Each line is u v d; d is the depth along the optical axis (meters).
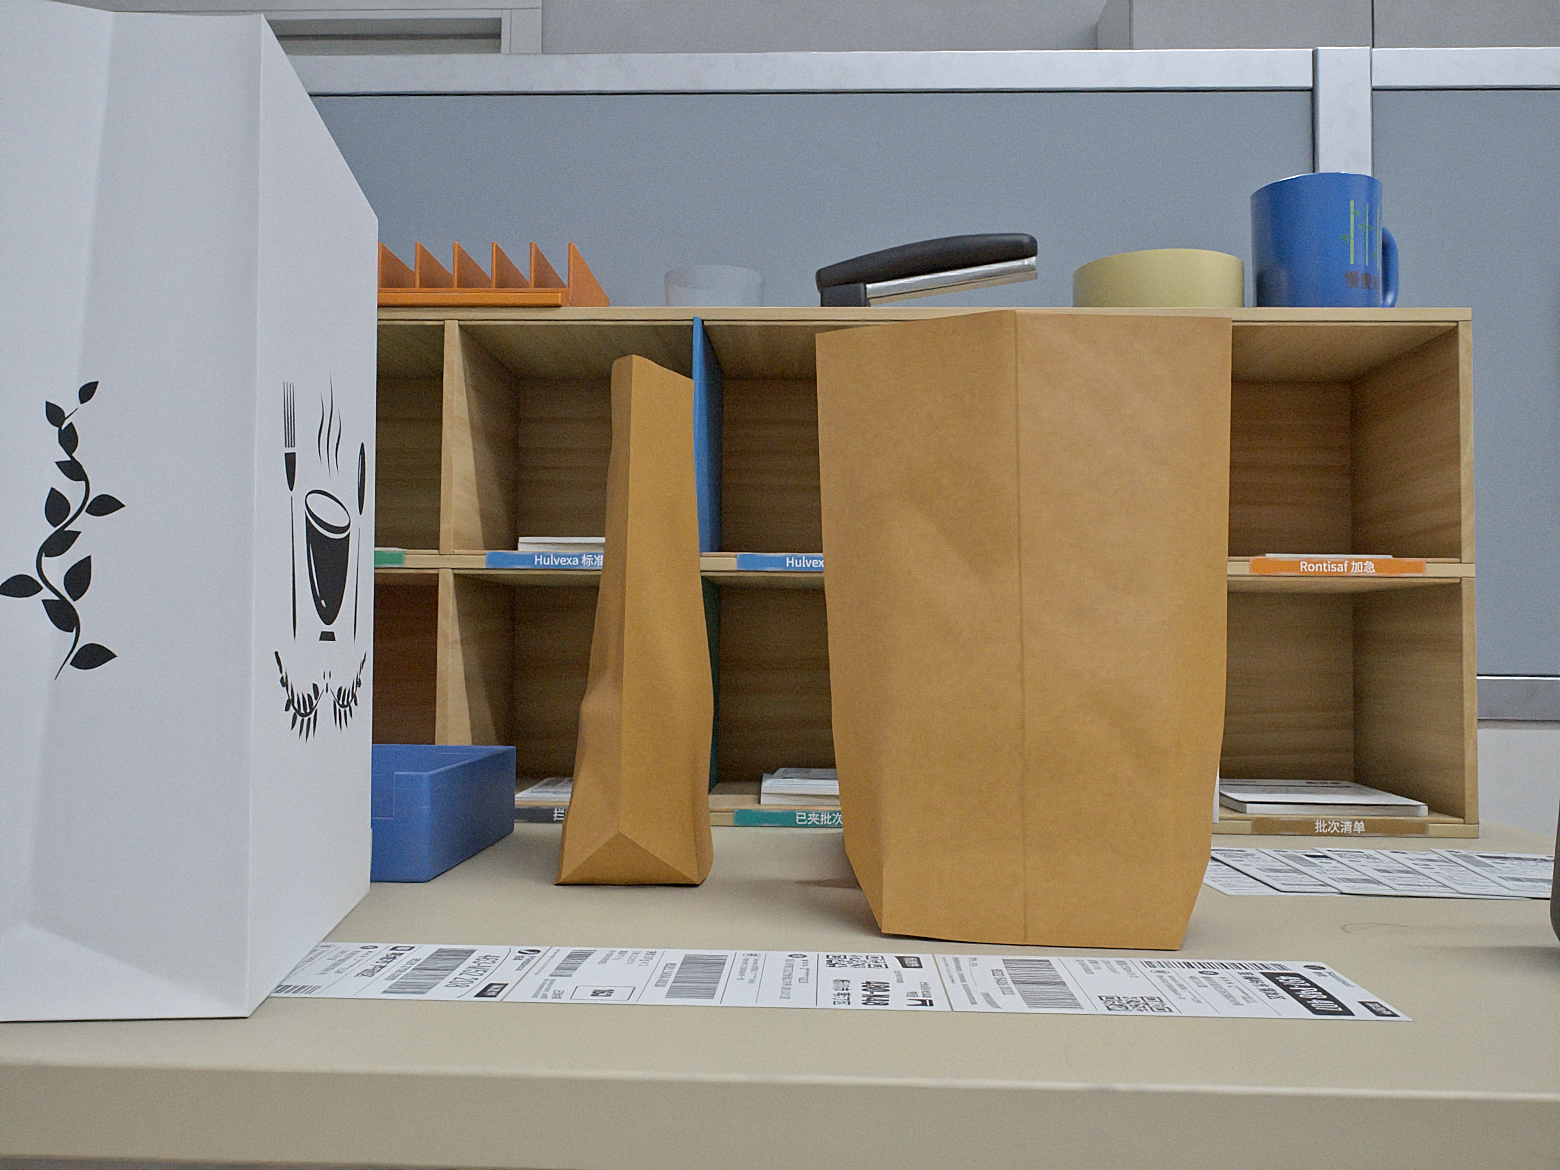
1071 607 0.502
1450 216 0.998
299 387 0.449
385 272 0.878
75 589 0.393
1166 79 1.009
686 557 0.635
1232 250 1.003
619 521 0.596
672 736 0.600
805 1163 0.338
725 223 1.019
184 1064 0.346
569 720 0.992
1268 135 1.006
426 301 0.834
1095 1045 0.369
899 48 2.694
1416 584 0.830
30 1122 0.346
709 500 0.891
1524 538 0.985
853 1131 0.338
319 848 0.481
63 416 0.395
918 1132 0.337
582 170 1.025
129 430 0.396
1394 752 0.898
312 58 1.036
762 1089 0.339
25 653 0.390
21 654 0.389
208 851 0.388
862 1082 0.339
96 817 0.389
